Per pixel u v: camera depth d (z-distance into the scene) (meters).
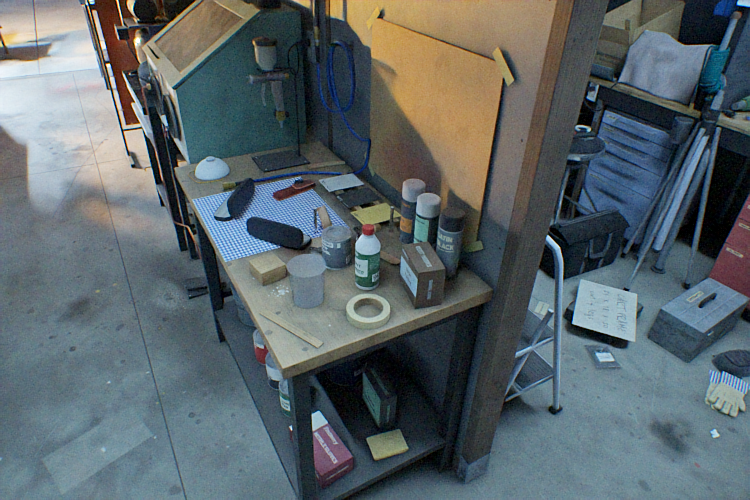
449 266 1.415
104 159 4.096
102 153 4.189
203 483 1.864
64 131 4.548
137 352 2.387
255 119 2.095
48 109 4.992
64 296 2.701
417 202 1.419
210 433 2.038
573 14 0.984
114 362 2.332
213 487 1.853
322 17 1.928
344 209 1.752
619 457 2.001
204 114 1.982
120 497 1.813
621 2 3.747
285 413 1.873
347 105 1.814
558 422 2.129
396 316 1.307
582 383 2.307
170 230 3.259
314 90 2.175
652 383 2.319
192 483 1.863
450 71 1.334
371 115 1.771
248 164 2.024
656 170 2.866
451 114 1.377
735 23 2.262
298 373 1.187
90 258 2.987
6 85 5.564
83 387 2.210
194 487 1.851
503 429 2.093
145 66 2.637
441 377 1.839
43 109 4.988
